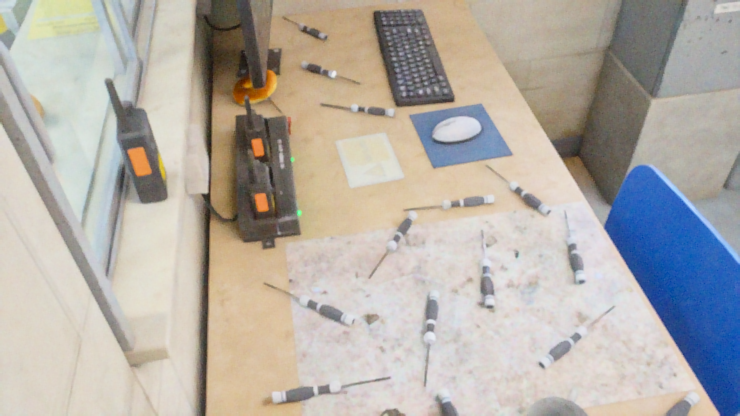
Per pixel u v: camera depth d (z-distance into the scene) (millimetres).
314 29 1663
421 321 1003
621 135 2091
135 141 732
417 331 990
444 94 1426
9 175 442
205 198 1161
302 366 951
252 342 987
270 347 979
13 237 435
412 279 1065
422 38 1619
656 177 1154
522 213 1171
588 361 943
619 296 1027
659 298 1172
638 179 1200
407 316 1011
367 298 1040
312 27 1708
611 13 2031
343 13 1760
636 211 1214
